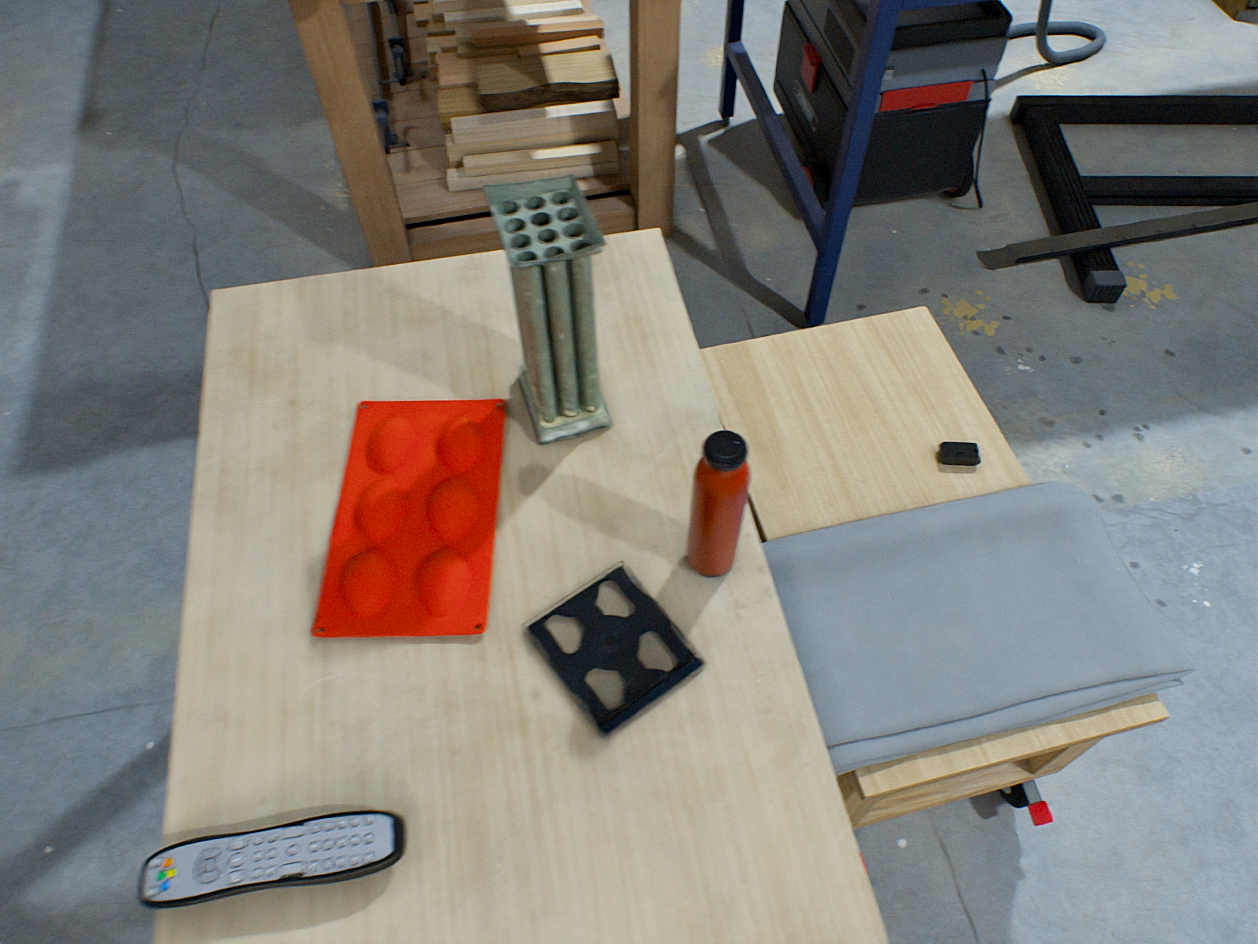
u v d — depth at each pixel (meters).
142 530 1.926
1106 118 2.677
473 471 1.011
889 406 1.533
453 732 0.847
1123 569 1.348
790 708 0.858
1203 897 1.511
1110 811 1.589
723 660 0.886
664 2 1.897
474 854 0.787
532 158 2.326
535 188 0.878
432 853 0.787
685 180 2.567
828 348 1.608
